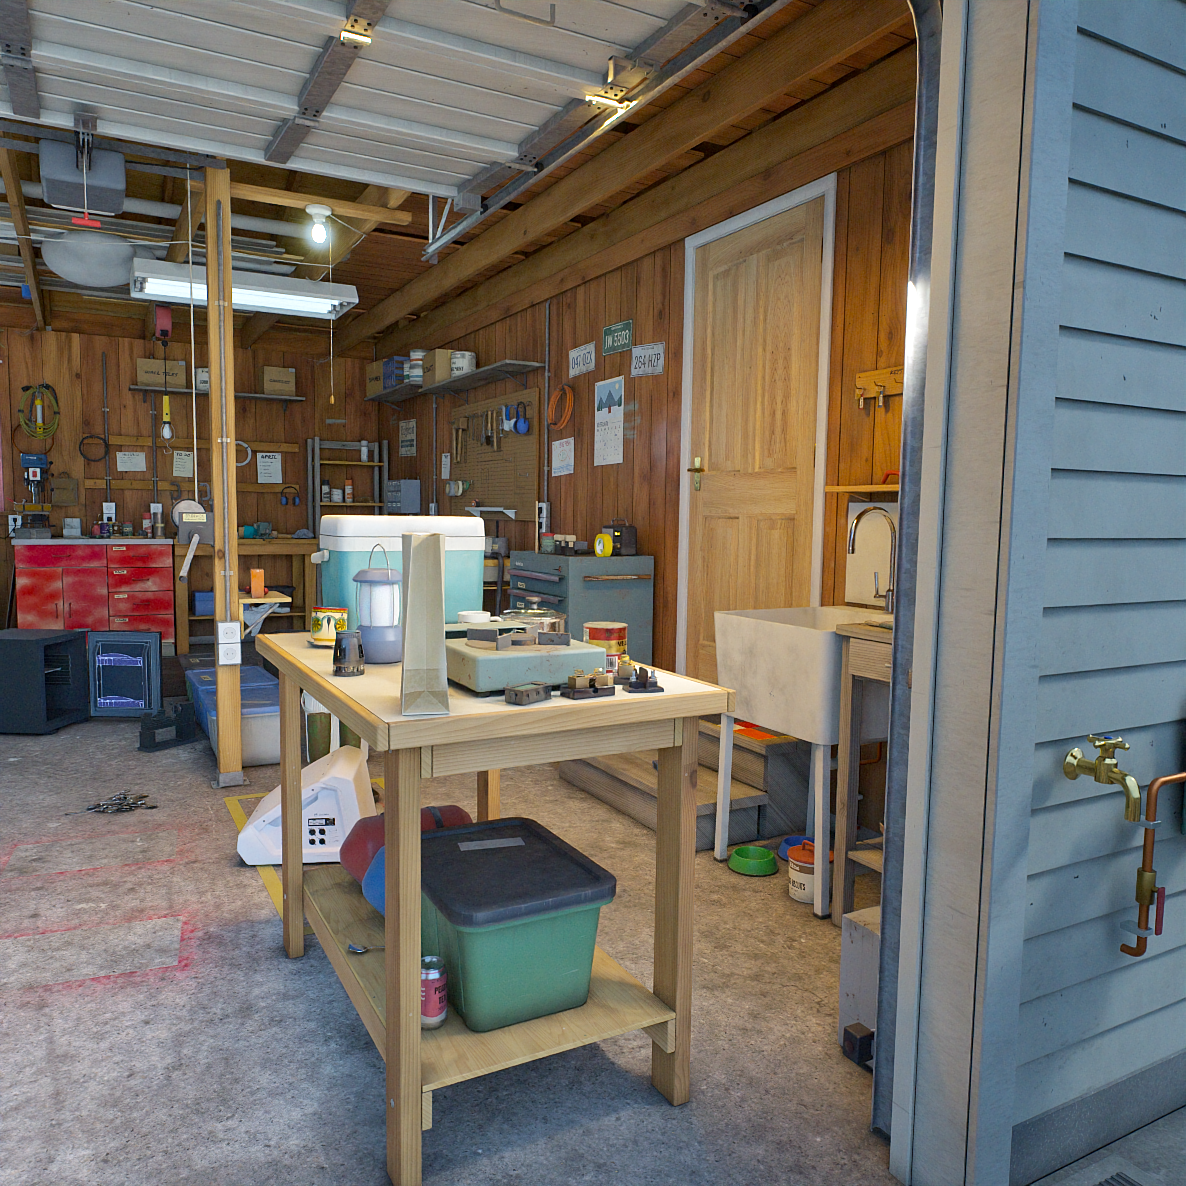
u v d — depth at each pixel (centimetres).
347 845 238.9
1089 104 149.4
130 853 319.1
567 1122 181.7
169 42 226.8
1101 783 154.0
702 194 410.4
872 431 326.5
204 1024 214.3
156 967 240.5
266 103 253.7
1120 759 169.7
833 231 339.0
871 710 276.9
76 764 427.5
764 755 339.3
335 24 211.8
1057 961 165.9
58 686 513.6
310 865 310.6
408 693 152.7
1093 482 159.5
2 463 725.2
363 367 853.1
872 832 332.6
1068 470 156.2
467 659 169.7
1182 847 182.5
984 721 149.4
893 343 316.7
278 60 235.9
